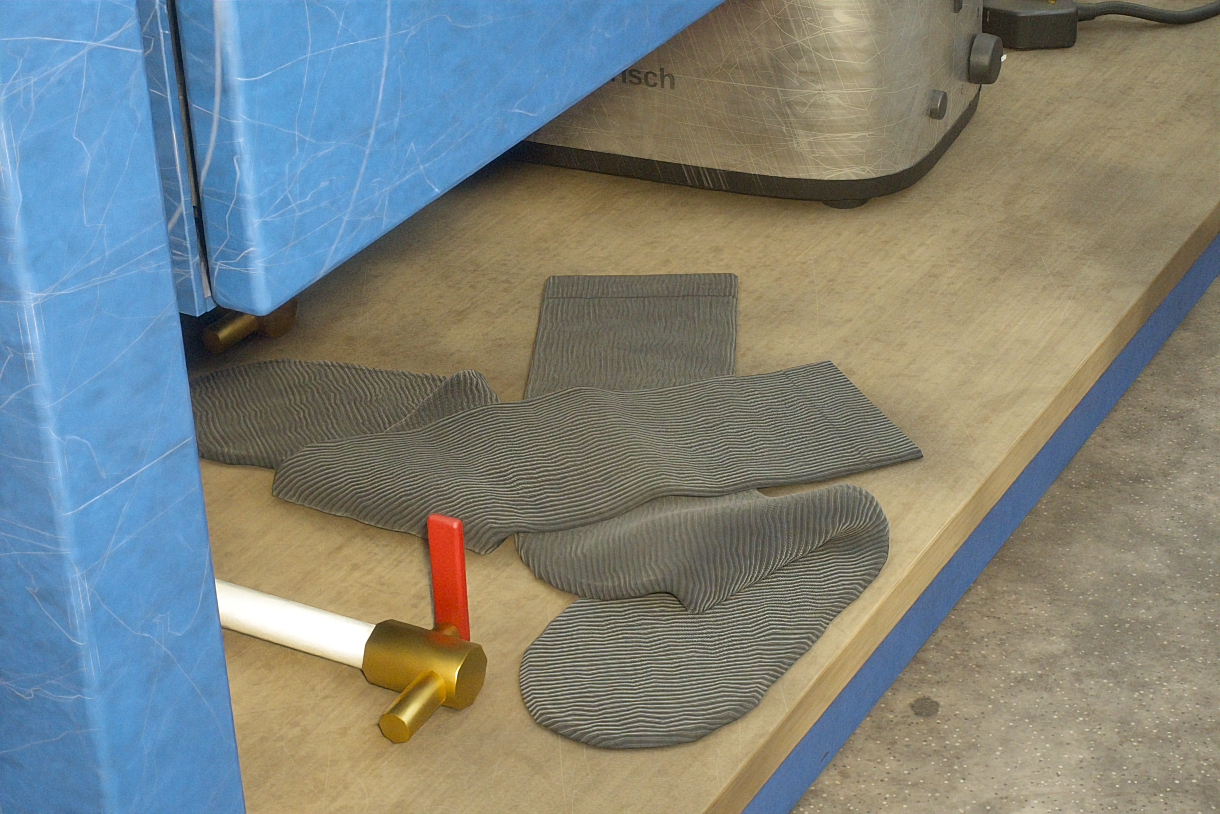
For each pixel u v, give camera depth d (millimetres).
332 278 1084
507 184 1163
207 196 475
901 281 1062
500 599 862
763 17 1086
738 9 1088
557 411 942
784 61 1092
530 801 765
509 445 921
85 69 436
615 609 847
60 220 439
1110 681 1144
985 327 1023
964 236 1097
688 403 962
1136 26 1308
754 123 1111
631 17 582
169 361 475
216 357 1024
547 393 980
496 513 883
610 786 770
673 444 930
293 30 469
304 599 866
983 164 1163
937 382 984
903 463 931
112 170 448
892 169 1116
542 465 911
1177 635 1174
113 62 442
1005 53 1282
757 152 1117
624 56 584
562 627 839
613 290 1056
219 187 472
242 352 1027
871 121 1101
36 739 493
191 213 481
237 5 453
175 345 476
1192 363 1403
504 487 899
